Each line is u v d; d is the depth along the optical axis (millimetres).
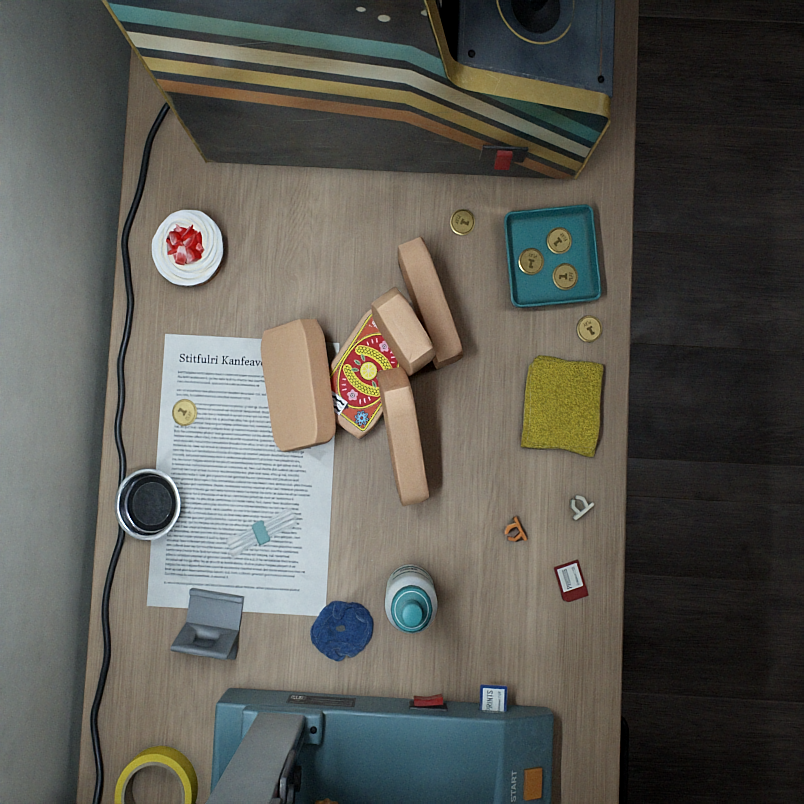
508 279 866
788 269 1669
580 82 707
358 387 835
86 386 869
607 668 835
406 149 811
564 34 706
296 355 813
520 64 693
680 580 1625
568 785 826
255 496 853
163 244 834
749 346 1658
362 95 698
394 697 836
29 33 707
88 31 832
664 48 1708
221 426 859
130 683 841
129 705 839
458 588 843
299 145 816
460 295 866
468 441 854
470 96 689
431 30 589
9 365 698
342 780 772
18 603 735
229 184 879
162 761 810
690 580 1624
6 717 722
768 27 1708
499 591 842
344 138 792
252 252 873
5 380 692
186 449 858
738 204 1680
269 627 843
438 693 835
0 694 709
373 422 832
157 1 571
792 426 1644
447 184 875
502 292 866
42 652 790
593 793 825
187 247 822
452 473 852
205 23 596
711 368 1656
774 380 1652
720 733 1601
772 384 1651
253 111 742
